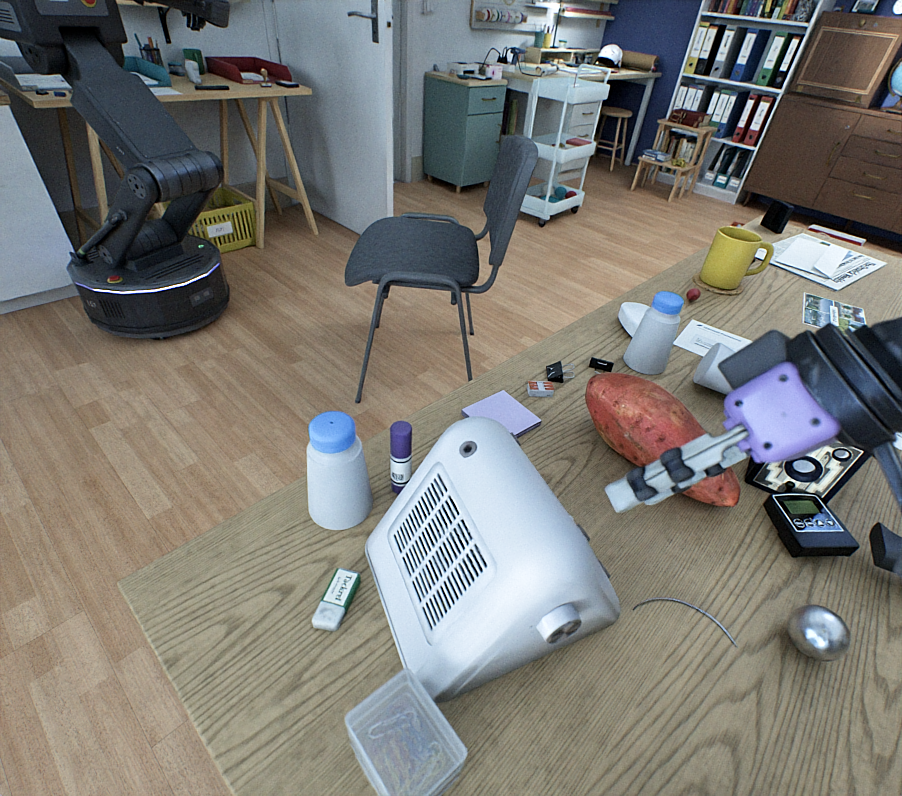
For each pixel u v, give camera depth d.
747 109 3.693
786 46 3.475
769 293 0.949
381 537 0.427
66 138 2.101
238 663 0.363
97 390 1.651
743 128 3.763
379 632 0.389
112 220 1.568
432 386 1.827
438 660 0.345
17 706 0.952
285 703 0.346
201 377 1.750
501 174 1.588
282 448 1.525
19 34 1.328
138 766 0.898
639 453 0.522
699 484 0.492
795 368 0.246
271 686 0.353
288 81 2.315
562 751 0.338
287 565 0.426
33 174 1.762
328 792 0.310
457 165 3.456
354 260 1.574
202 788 0.882
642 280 2.715
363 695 0.354
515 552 0.313
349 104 2.423
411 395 1.777
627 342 0.762
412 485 0.409
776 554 0.480
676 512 0.510
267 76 2.443
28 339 1.830
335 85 2.434
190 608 0.390
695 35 3.728
